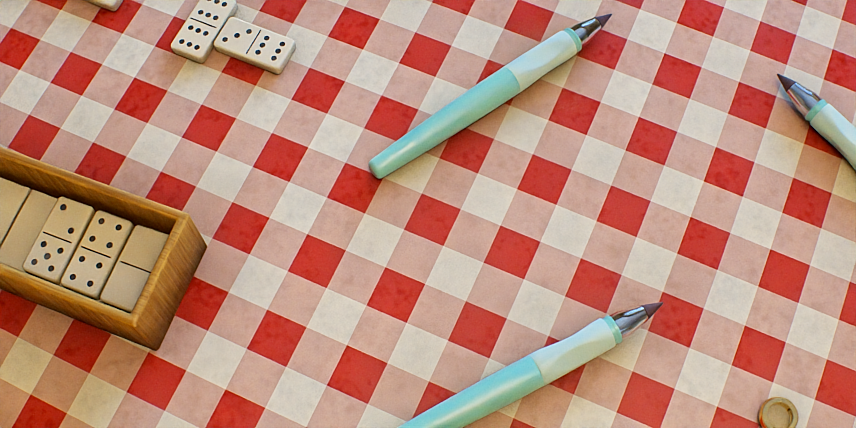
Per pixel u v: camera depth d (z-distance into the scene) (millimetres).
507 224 589
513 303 570
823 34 637
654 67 629
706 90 622
